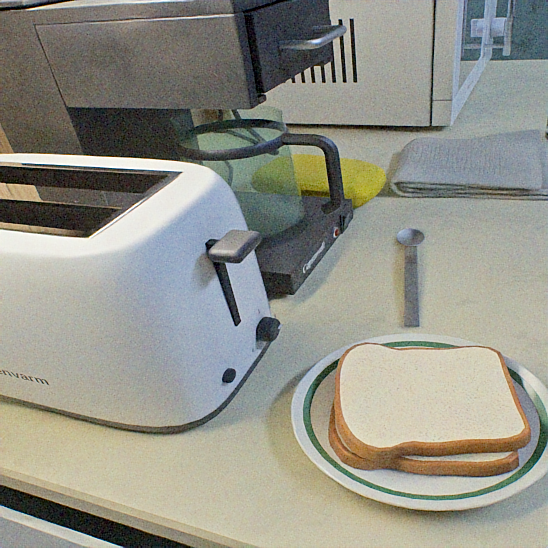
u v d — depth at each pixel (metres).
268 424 0.416
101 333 0.345
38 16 0.436
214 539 0.346
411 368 0.411
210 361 0.392
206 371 0.392
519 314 0.493
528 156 0.730
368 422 0.371
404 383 0.400
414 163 0.744
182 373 0.376
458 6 0.760
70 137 0.506
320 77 0.894
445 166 0.735
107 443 0.416
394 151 0.844
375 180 0.686
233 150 0.514
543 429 0.370
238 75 0.408
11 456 0.415
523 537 0.324
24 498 0.474
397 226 0.649
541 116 0.907
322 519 0.347
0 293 0.348
